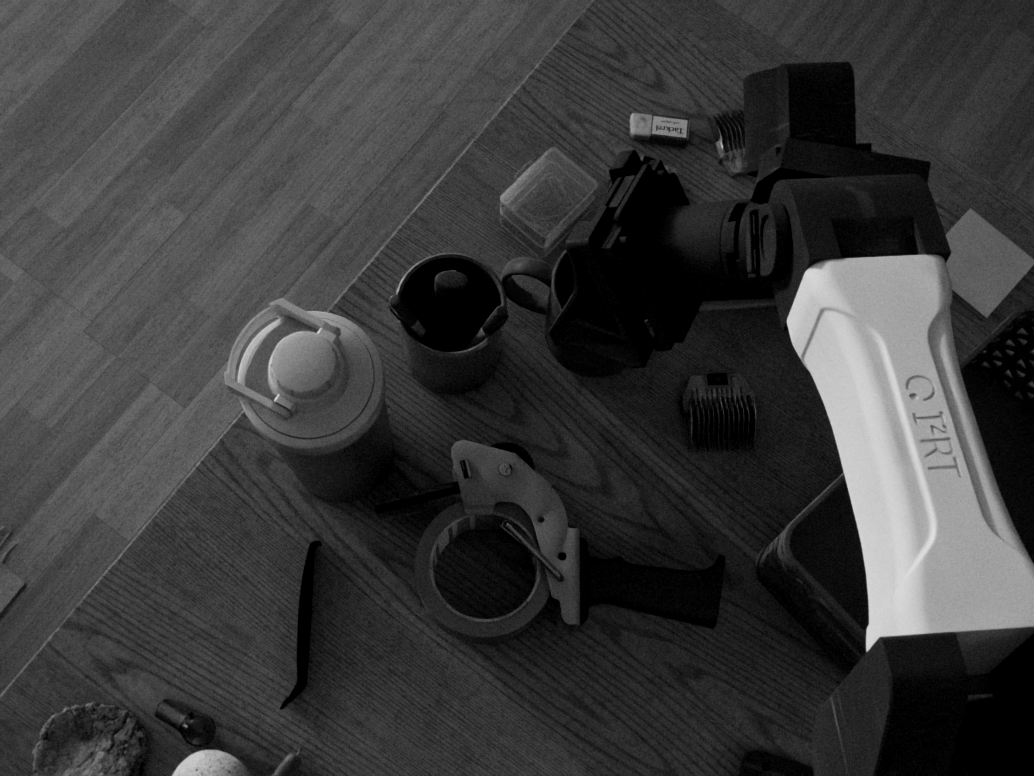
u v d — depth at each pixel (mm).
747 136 637
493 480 836
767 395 929
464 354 820
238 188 1763
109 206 1745
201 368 1681
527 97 994
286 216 1754
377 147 1793
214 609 861
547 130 986
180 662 849
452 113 1816
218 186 1762
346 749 838
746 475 909
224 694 844
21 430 1643
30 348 1677
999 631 440
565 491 899
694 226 656
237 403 1669
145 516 1617
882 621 463
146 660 848
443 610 813
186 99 1801
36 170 1755
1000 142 1848
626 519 895
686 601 835
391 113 1811
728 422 906
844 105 599
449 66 1839
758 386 930
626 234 661
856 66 1875
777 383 932
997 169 1834
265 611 862
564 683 858
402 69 1834
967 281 956
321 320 707
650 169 682
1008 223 982
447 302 841
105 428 1649
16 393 1657
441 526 830
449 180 968
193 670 848
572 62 1005
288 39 1839
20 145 1766
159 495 1626
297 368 682
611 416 917
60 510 1614
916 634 433
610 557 886
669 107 997
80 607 857
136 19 1836
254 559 873
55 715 825
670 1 1027
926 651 429
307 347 686
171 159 1771
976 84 1876
